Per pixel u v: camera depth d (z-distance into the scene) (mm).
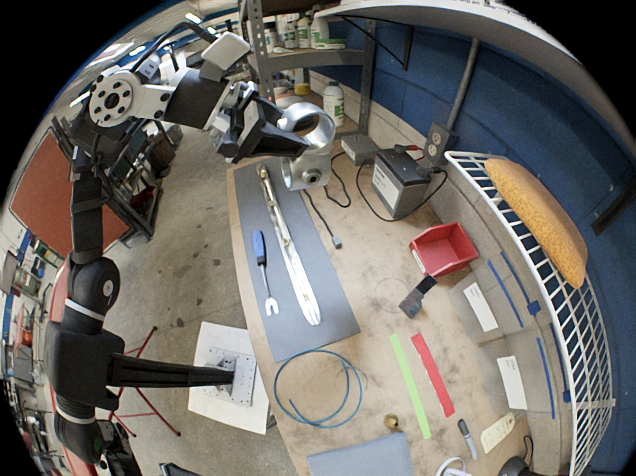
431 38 189
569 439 186
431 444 363
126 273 1551
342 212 574
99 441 145
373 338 453
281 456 1070
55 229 649
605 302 142
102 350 204
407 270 510
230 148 106
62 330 127
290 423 390
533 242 302
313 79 940
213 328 891
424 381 417
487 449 338
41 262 1660
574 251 143
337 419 394
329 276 501
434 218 572
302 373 429
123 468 179
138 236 1717
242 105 145
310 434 382
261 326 464
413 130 507
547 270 284
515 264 373
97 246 191
